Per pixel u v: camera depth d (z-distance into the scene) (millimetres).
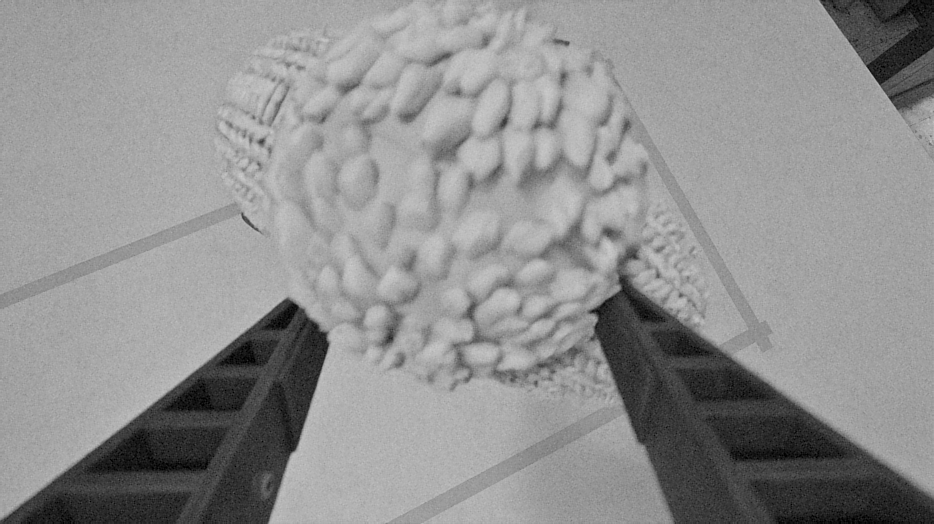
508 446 479
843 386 515
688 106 580
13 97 527
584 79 81
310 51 142
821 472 62
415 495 464
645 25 603
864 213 564
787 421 73
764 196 560
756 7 621
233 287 497
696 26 608
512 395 491
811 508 64
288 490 457
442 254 74
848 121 591
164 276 495
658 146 566
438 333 82
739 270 537
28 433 453
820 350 523
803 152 577
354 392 481
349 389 482
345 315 82
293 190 85
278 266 505
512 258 79
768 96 591
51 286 485
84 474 64
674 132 571
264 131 136
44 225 498
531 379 151
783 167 570
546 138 73
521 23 90
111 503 62
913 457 503
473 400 487
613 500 474
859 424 507
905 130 594
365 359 91
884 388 518
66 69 539
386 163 77
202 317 488
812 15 624
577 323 98
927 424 512
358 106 75
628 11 606
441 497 465
